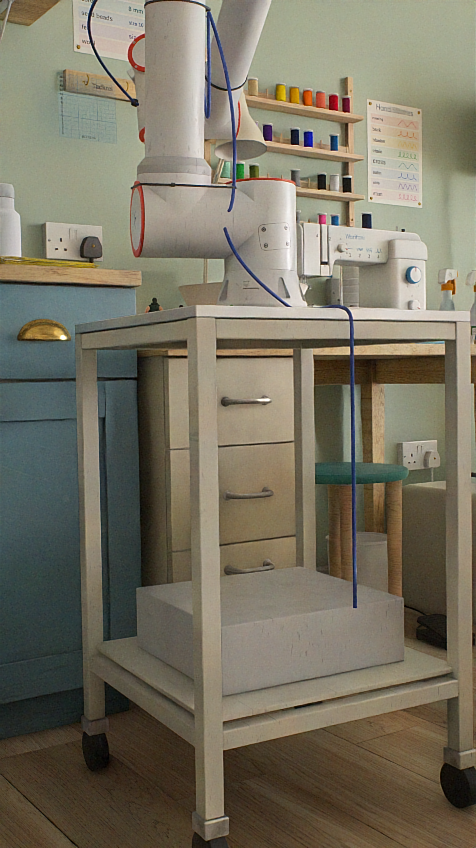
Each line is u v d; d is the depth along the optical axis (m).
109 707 1.932
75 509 1.833
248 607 1.474
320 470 2.252
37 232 2.287
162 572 1.913
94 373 1.632
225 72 1.463
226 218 1.472
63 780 1.622
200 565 1.254
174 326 1.299
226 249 1.499
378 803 1.515
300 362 1.833
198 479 1.250
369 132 2.848
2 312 1.735
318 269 2.260
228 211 1.471
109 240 2.392
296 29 2.692
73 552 1.834
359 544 2.534
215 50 1.648
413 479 2.989
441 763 1.666
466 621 1.479
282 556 2.032
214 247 1.491
